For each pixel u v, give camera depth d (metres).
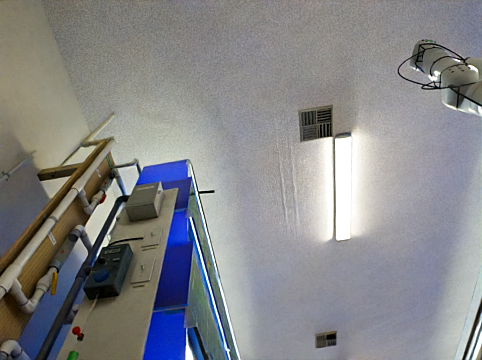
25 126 1.792
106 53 2.319
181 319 0.981
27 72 1.880
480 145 2.828
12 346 0.888
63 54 2.304
